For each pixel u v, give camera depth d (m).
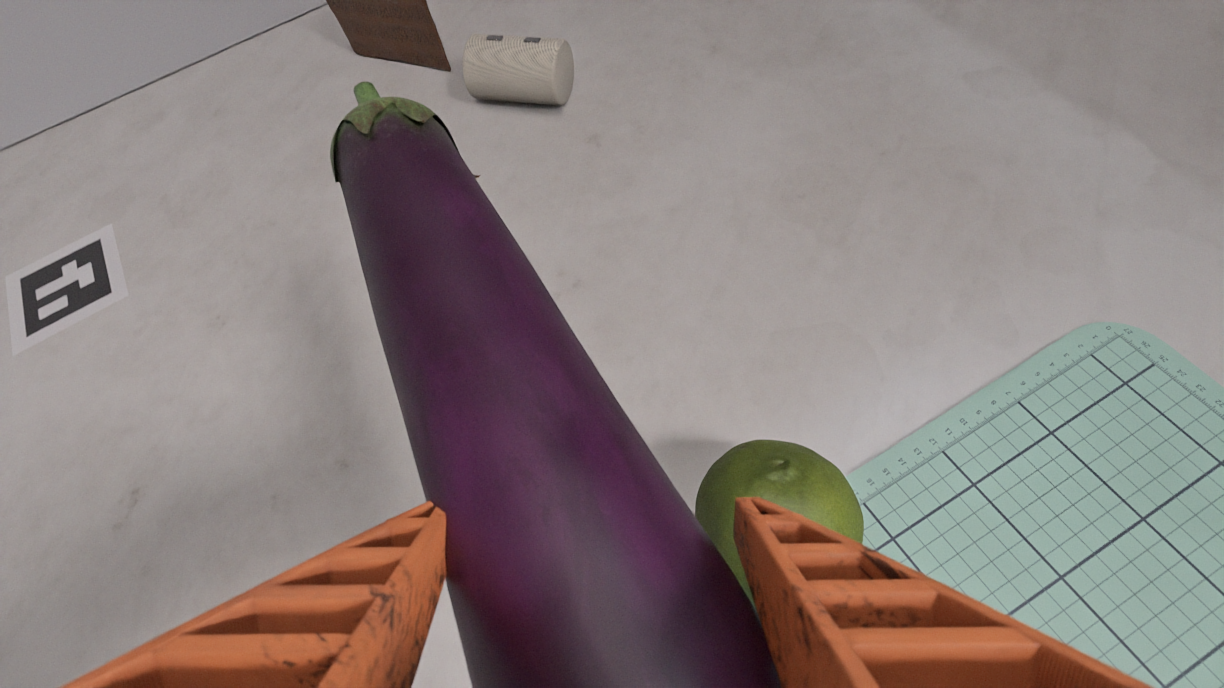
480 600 0.092
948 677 0.067
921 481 0.297
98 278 0.446
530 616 0.087
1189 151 0.370
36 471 0.373
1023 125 0.397
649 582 0.088
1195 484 0.280
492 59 0.441
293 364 0.386
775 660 0.085
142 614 0.321
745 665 0.083
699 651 0.083
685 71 0.467
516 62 0.436
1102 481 0.286
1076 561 0.272
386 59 0.528
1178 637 0.254
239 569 0.326
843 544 0.089
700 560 0.094
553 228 0.410
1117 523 0.277
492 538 0.094
